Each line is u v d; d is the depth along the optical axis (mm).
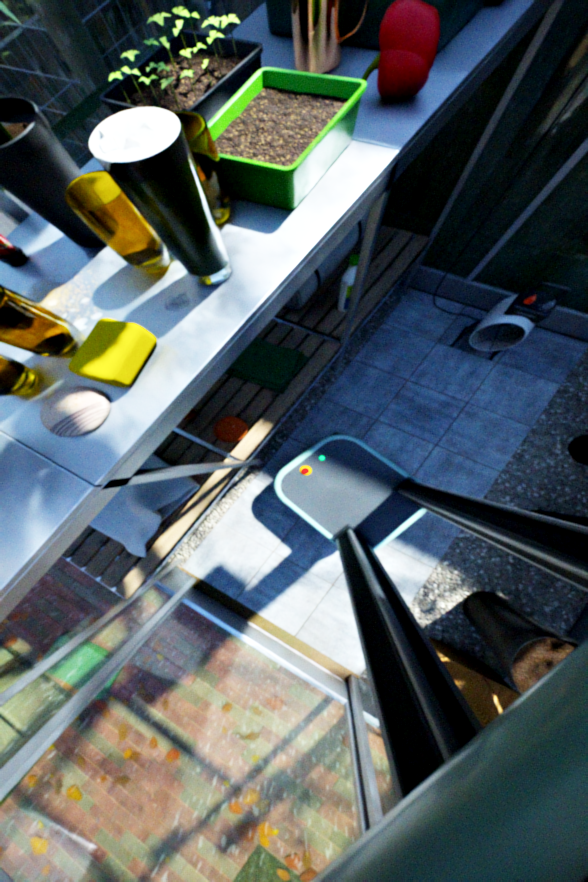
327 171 311
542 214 826
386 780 820
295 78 284
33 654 1005
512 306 819
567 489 951
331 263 803
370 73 309
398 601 423
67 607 1032
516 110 642
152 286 298
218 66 315
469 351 1101
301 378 830
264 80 294
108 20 779
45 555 261
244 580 990
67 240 328
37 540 245
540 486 962
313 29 310
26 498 256
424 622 904
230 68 312
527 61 495
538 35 466
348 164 310
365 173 304
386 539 738
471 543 944
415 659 277
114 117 173
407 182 906
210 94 289
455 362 1097
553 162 709
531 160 724
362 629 349
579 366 1044
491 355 1087
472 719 244
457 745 195
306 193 300
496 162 747
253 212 308
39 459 264
